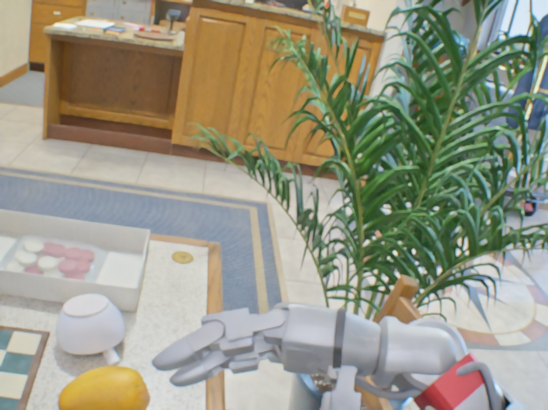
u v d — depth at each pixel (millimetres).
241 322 356
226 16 2969
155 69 3350
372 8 3443
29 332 649
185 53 3046
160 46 2962
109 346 635
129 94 3408
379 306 1178
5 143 3012
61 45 3142
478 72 814
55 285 714
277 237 2650
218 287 860
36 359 609
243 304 2074
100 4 4481
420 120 1119
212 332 352
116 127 3507
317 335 350
